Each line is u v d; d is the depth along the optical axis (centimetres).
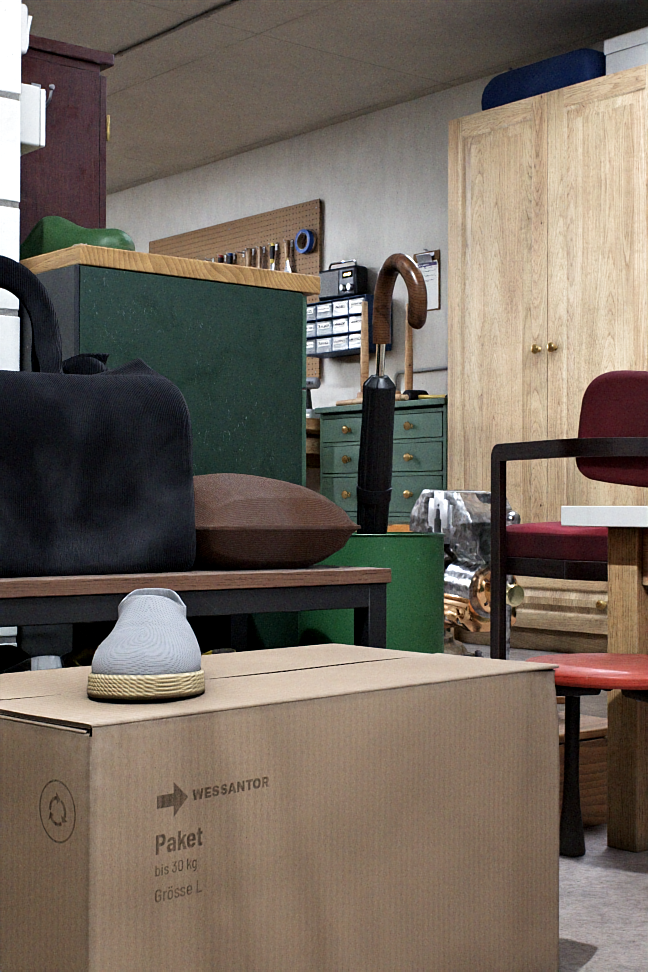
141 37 556.5
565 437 494.5
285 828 121.8
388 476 197.9
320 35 553.3
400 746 132.2
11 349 204.6
